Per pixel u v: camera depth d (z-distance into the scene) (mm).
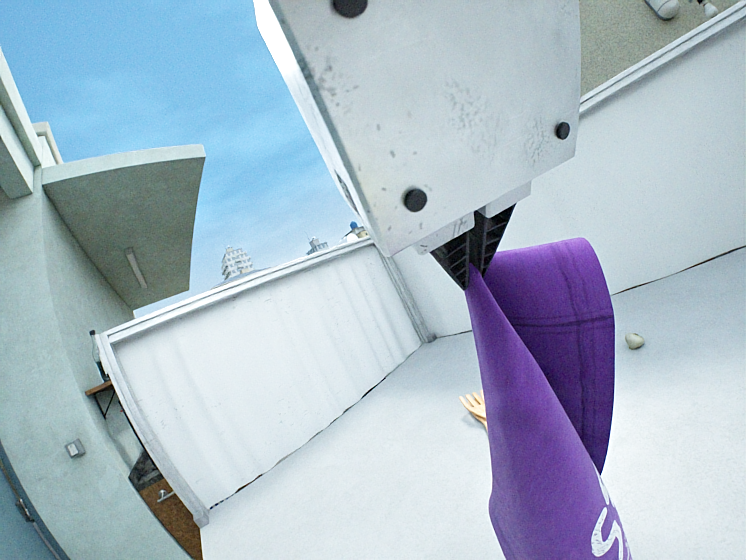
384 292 1307
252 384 783
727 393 159
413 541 293
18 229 580
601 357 105
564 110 58
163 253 2292
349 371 1029
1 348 432
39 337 581
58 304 724
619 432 273
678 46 268
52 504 361
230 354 774
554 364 127
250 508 501
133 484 657
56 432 506
